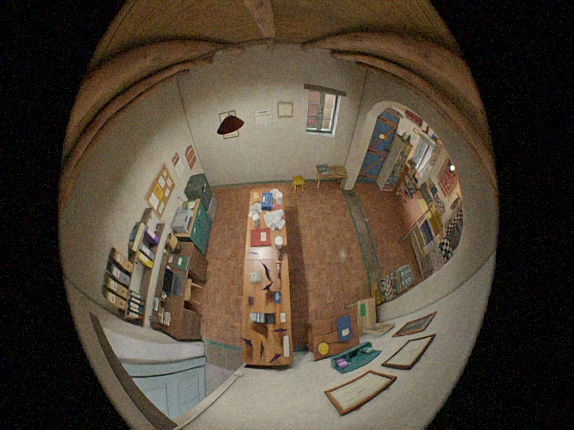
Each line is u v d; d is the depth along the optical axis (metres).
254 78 2.011
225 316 2.052
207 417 0.213
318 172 3.358
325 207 3.326
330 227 3.018
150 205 1.421
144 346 0.504
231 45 0.610
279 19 0.525
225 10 0.281
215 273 2.483
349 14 0.255
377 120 2.434
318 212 3.250
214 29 0.468
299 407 0.395
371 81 1.651
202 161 3.172
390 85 1.199
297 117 2.620
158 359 0.620
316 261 2.615
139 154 1.096
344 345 1.199
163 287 1.350
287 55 1.728
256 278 1.578
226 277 2.453
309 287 2.350
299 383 0.698
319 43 0.933
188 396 0.762
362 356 0.780
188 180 2.634
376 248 2.646
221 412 0.290
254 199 2.217
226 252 2.738
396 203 3.388
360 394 0.312
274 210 2.131
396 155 2.706
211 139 2.794
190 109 2.169
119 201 0.763
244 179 3.745
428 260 1.522
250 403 0.436
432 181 3.073
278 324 1.303
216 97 2.148
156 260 1.495
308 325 1.720
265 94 2.256
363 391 0.322
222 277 2.449
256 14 0.259
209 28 0.420
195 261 2.045
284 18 0.510
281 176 3.748
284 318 1.326
